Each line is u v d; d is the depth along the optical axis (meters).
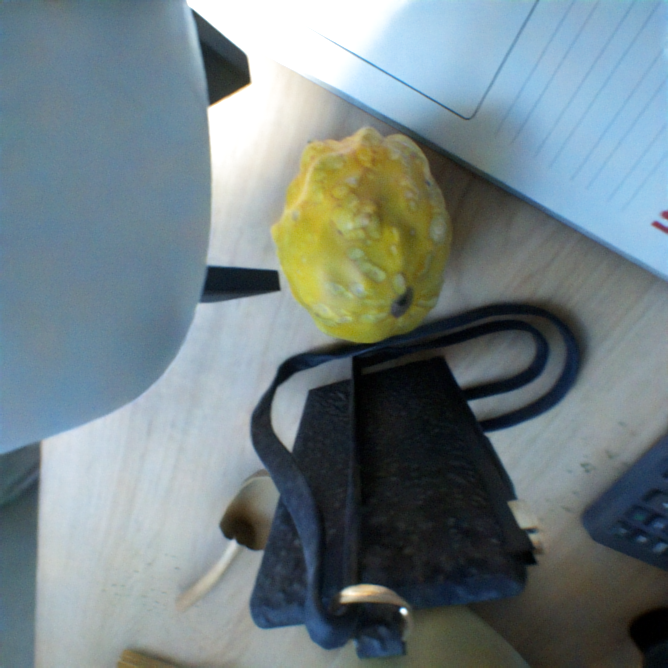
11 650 0.505
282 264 0.121
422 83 0.127
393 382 0.162
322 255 0.097
